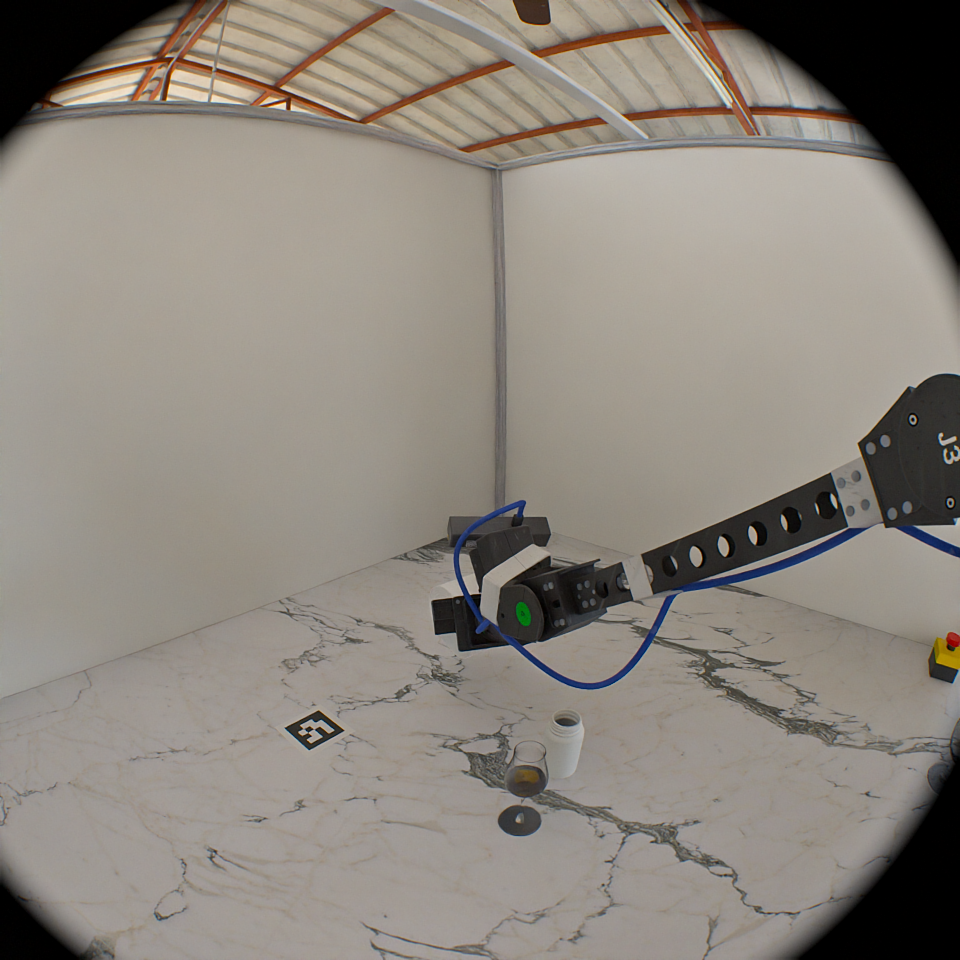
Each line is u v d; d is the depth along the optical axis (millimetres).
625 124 779
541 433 1298
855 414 731
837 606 828
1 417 560
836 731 540
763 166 695
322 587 1075
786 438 856
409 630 915
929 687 547
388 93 3047
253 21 1961
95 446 694
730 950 282
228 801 519
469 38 501
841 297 684
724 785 508
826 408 776
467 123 3435
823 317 727
